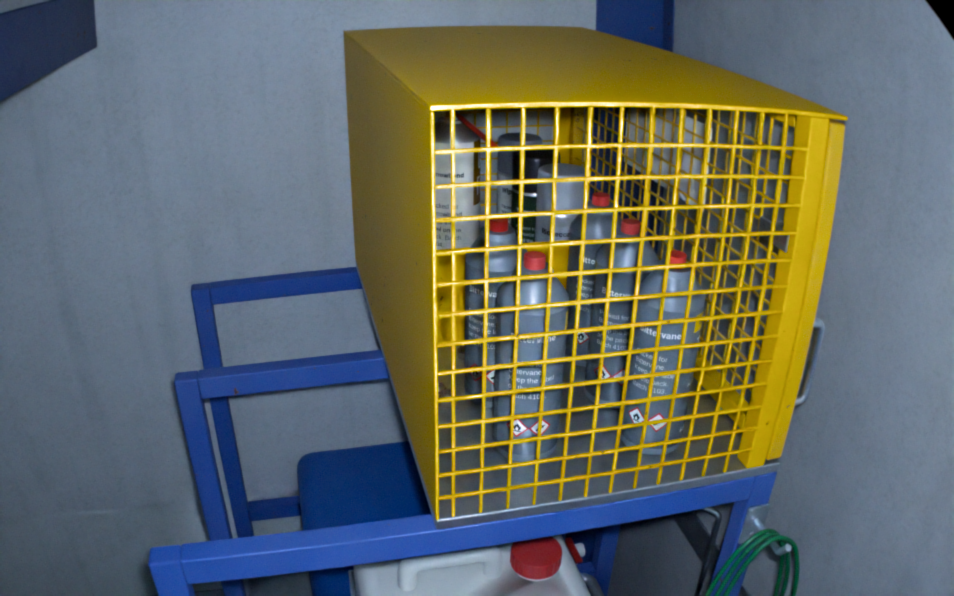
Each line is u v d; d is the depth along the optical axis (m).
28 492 1.326
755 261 0.610
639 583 1.497
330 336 1.288
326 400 1.349
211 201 1.133
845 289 0.796
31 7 0.651
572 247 0.853
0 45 0.573
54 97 0.996
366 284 1.076
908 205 0.660
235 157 1.106
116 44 0.979
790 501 0.954
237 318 1.239
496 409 0.747
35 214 1.080
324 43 1.045
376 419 1.388
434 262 0.560
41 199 1.070
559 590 0.951
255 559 0.670
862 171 0.726
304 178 1.144
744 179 0.975
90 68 0.988
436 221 0.543
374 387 1.354
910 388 0.698
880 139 0.682
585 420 0.816
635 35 1.114
